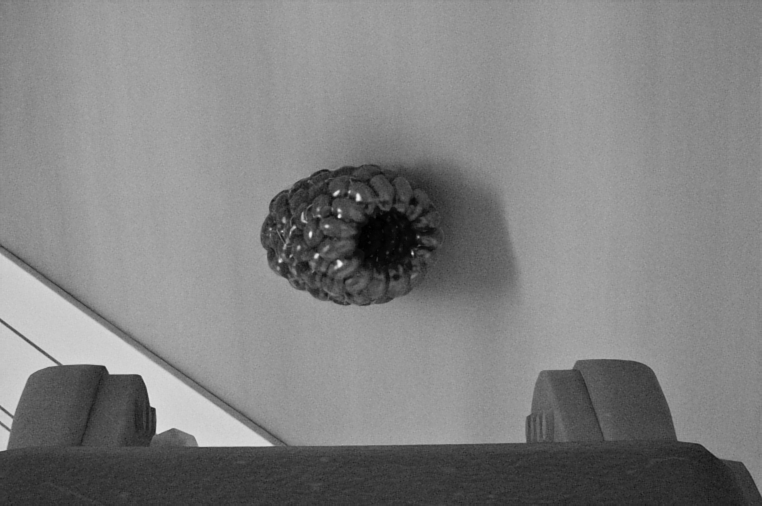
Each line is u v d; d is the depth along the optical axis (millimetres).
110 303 291
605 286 222
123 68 269
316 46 241
